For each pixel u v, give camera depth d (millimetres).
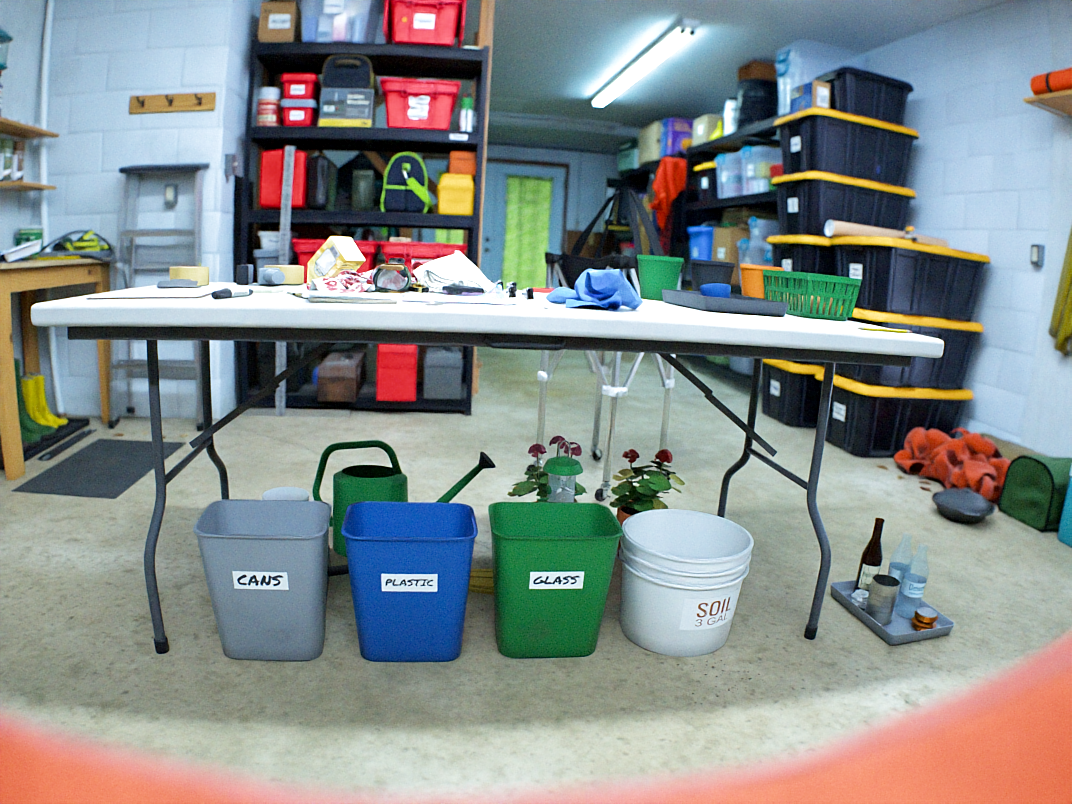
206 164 2899
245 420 3234
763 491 2609
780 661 1423
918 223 3654
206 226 3013
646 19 4016
